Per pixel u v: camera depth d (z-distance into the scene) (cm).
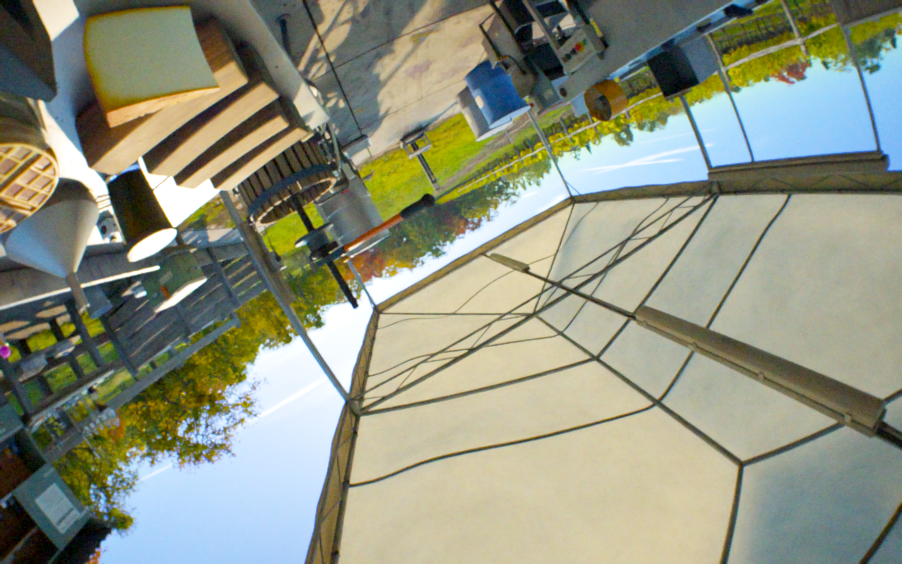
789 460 98.5
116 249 58.4
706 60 158.1
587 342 296.0
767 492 93.9
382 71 250.7
